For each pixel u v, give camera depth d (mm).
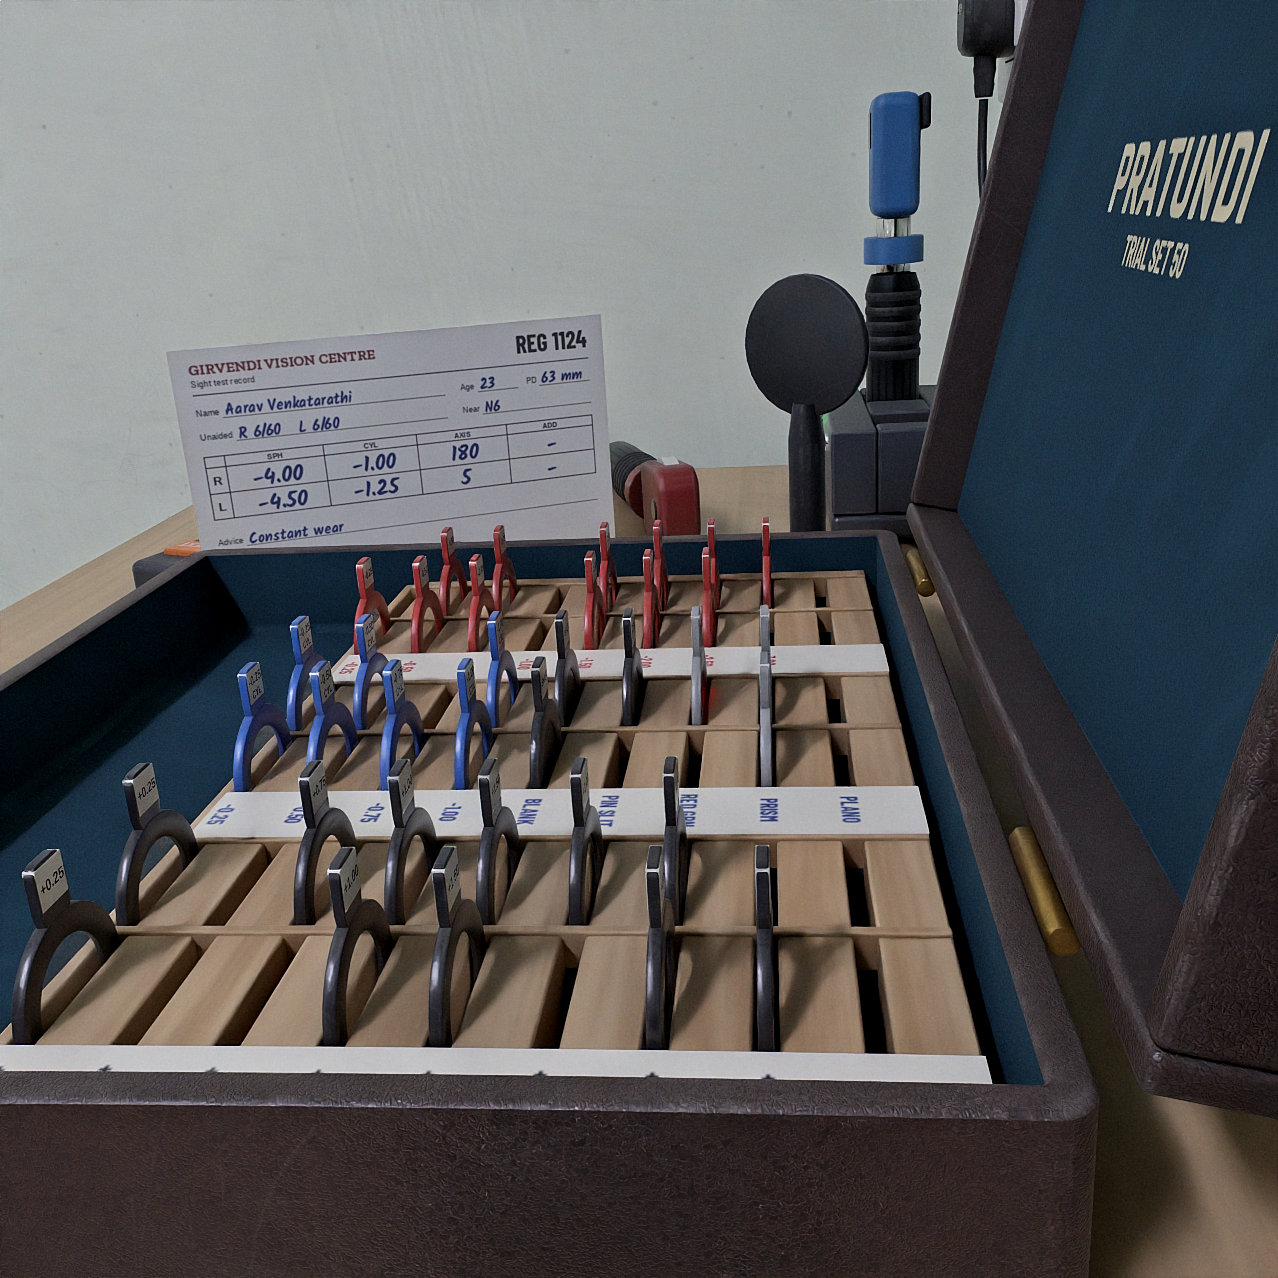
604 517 653
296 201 901
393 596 549
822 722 383
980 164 711
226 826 337
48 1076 220
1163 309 304
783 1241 210
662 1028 243
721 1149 205
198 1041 253
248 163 896
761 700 349
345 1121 210
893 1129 201
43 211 920
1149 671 270
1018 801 392
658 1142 206
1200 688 243
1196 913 185
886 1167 203
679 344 908
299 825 335
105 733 459
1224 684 232
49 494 991
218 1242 221
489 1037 248
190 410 574
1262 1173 246
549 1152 208
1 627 622
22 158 910
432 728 413
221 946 285
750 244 881
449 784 357
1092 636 312
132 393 958
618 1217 211
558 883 302
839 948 270
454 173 884
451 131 876
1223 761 227
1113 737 285
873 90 843
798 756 361
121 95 889
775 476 843
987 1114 199
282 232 909
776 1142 204
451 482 622
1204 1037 190
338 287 918
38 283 938
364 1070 239
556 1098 207
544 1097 207
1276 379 234
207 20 868
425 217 896
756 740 373
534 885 302
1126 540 300
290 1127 212
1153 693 266
